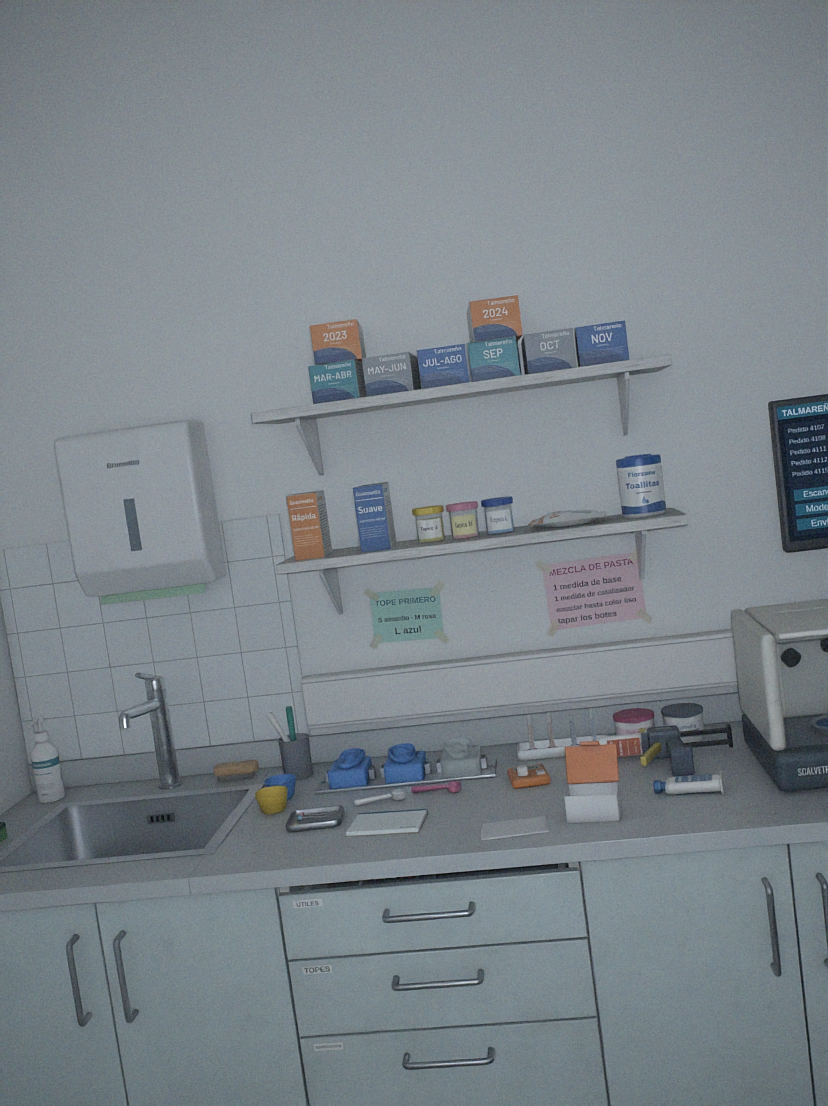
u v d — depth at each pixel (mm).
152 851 2294
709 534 2253
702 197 2185
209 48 2258
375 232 2261
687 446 2239
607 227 2210
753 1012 1738
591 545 2282
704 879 1724
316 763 2381
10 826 2218
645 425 2244
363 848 1828
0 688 2383
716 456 2235
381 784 2147
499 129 2213
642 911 1740
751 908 1721
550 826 1814
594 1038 1771
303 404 2316
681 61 2162
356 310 2283
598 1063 1775
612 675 2256
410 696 2307
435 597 2325
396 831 1874
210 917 1821
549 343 2052
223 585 2367
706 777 1880
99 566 2257
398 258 2262
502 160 2219
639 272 2213
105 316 2342
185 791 2293
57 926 1852
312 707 2333
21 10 2291
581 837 1747
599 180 2202
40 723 2359
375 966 1798
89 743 2440
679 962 1742
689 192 2186
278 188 2273
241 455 2342
